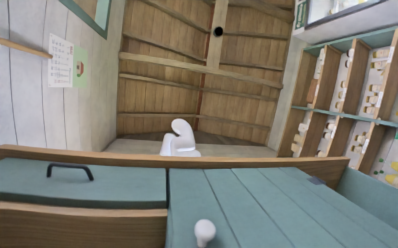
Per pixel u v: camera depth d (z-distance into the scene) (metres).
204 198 0.316
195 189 0.344
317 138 1.597
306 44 1.864
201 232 0.192
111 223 0.253
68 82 0.812
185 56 2.452
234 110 2.738
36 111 0.586
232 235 0.228
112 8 1.242
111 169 0.367
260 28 2.355
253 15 2.342
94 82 1.163
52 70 0.657
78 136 0.995
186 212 0.268
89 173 0.303
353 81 1.132
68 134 0.869
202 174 0.417
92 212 0.247
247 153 2.088
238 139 2.794
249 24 2.390
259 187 0.384
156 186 0.332
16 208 0.204
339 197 0.359
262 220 0.268
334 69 1.413
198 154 0.740
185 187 0.346
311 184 0.425
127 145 1.752
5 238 0.208
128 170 0.377
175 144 0.788
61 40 0.680
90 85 1.102
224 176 0.423
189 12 2.262
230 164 0.482
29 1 0.435
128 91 1.990
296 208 0.308
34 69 0.540
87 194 0.264
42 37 0.547
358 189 0.601
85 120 1.083
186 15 2.244
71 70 0.824
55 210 0.228
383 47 0.994
